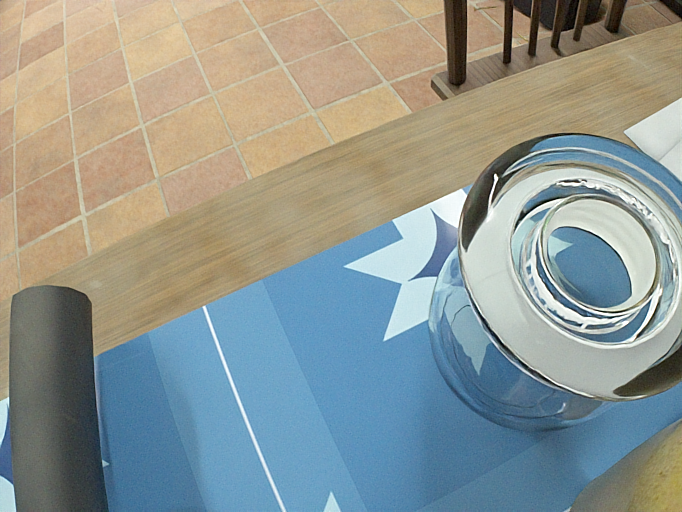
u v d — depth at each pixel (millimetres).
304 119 1222
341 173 205
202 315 179
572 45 660
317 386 163
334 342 170
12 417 121
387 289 177
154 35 1484
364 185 201
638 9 1374
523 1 1323
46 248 1119
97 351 177
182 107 1295
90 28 1575
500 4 1401
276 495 147
